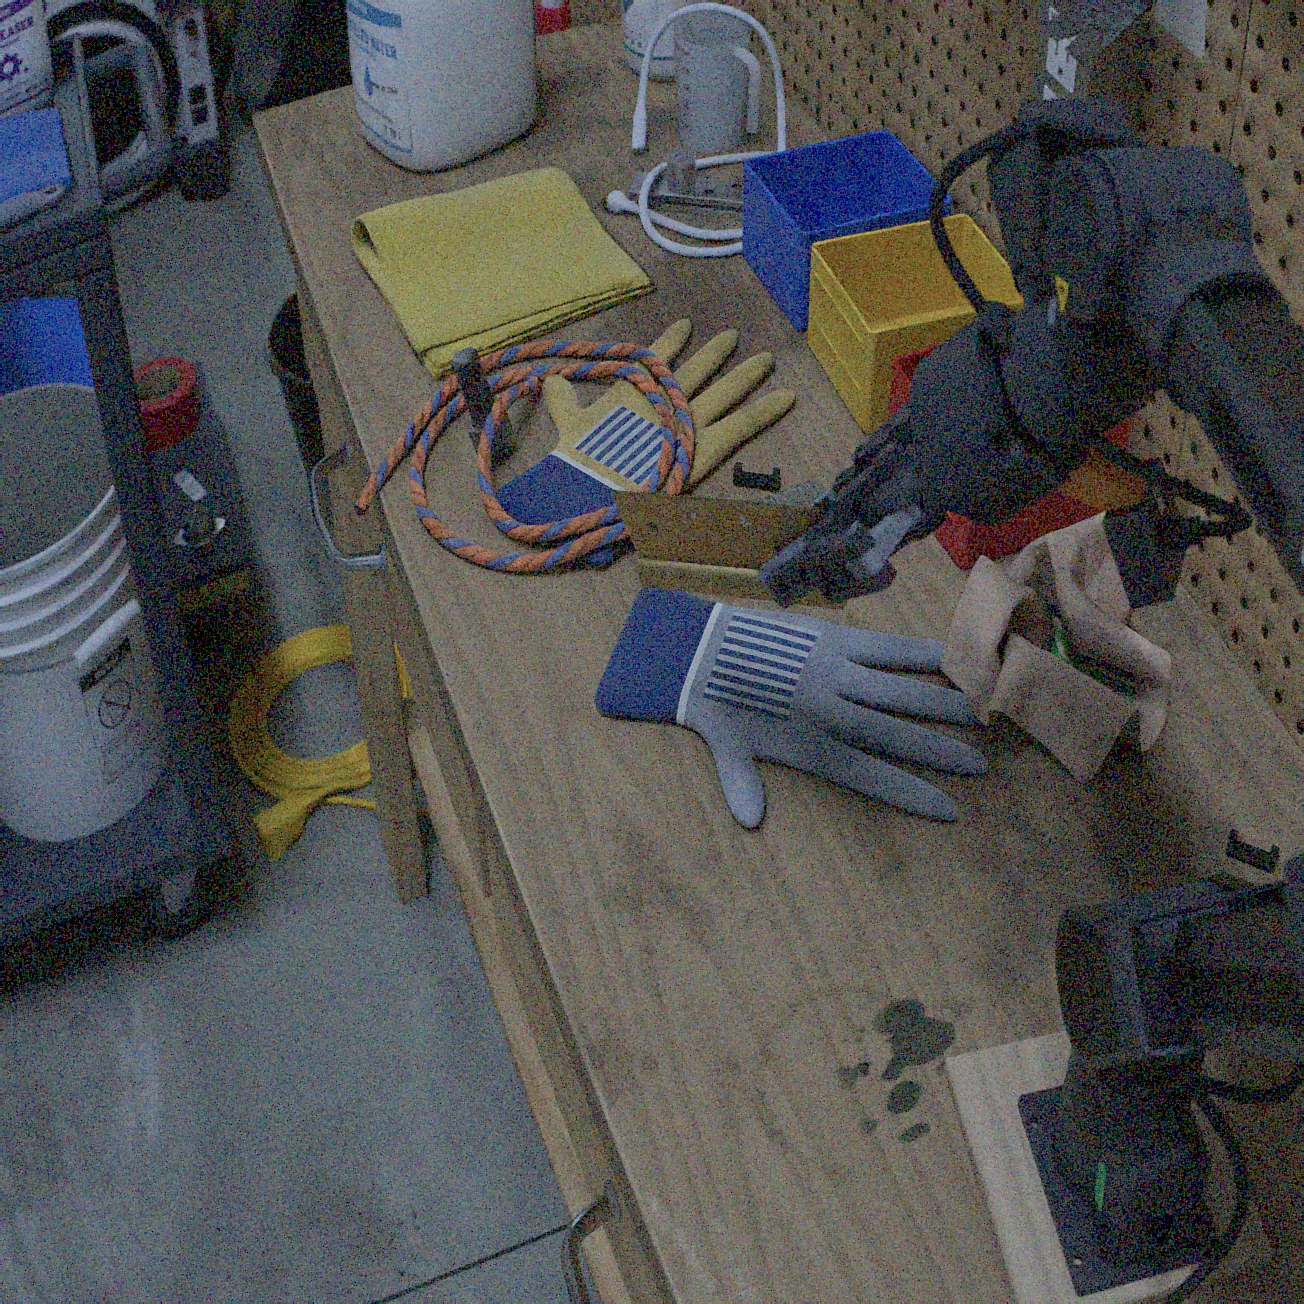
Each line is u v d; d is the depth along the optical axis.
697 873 0.966
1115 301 0.636
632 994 0.917
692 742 1.023
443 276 1.289
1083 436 0.730
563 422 1.182
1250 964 0.614
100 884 1.874
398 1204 1.846
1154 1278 0.812
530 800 0.994
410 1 1.303
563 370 1.225
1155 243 0.608
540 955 0.944
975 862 0.975
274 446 2.615
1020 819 0.995
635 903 0.952
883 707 1.036
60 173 1.468
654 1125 0.870
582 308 1.276
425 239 1.300
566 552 1.095
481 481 1.134
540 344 1.243
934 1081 0.889
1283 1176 0.857
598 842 0.977
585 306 1.277
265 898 2.087
